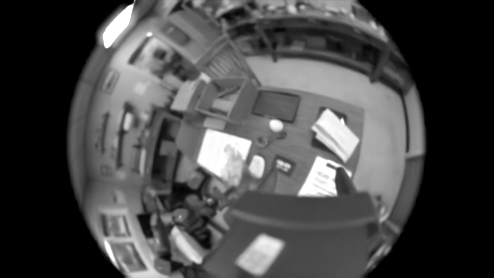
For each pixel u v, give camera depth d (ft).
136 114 5.008
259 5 2.427
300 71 4.359
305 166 1.565
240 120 2.199
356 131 1.204
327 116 1.287
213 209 1.278
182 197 4.127
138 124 5.354
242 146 2.102
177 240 2.942
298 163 1.627
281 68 4.884
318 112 1.579
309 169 1.525
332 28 1.473
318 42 2.911
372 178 2.154
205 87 2.437
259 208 0.196
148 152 4.906
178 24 3.842
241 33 4.763
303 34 3.515
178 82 8.154
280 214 0.168
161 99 6.371
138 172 4.793
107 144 3.249
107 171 3.240
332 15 0.984
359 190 2.401
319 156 1.475
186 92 2.595
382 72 1.369
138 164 5.398
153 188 4.719
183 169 7.131
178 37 4.679
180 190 4.026
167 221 1.171
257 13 2.064
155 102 6.038
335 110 1.429
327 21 1.308
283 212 0.171
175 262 0.665
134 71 3.618
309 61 4.168
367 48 1.356
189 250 2.548
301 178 1.558
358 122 1.192
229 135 2.295
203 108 2.649
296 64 4.505
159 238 0.925
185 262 2.529
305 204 0.170
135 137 5.343
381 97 2.048
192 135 2.985
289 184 1.628
